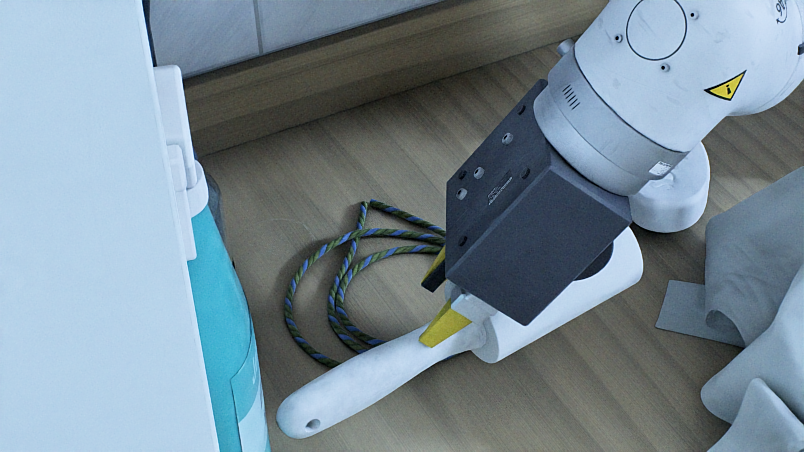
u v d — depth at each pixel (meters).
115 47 0.297
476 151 0.787
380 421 0.844
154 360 0.351
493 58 1.120
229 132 1.043
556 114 0.707
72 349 0.337
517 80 1.105
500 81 1.104
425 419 0.844
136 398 0.355
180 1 0.978
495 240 0.716
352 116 1.076
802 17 0.711
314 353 0.883
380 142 1.051
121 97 0.304
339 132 1.062
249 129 1.050
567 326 0.899
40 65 0.291
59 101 0.298
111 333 0.340
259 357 0.888
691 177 0.966
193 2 0.983
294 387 0.867
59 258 0.320
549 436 0.831
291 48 1.039
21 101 0.294
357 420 0.845
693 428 0.832
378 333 0.900
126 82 0.303
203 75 1.017
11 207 0.307
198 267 0.666
